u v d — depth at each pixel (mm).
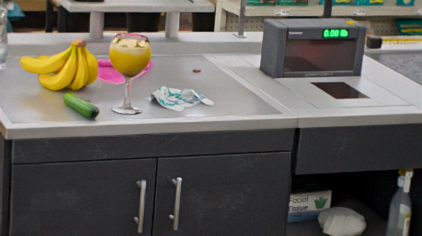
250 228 3241
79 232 3059
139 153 3053
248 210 3222
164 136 3065
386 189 3764
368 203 3872
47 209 3008
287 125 3186
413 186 3618
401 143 3336
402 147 3342
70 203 3026
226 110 3191
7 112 3017
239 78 3511
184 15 8301
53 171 2983
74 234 3056
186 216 3158
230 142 3139
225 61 3685
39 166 2965
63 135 2963
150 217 3120
